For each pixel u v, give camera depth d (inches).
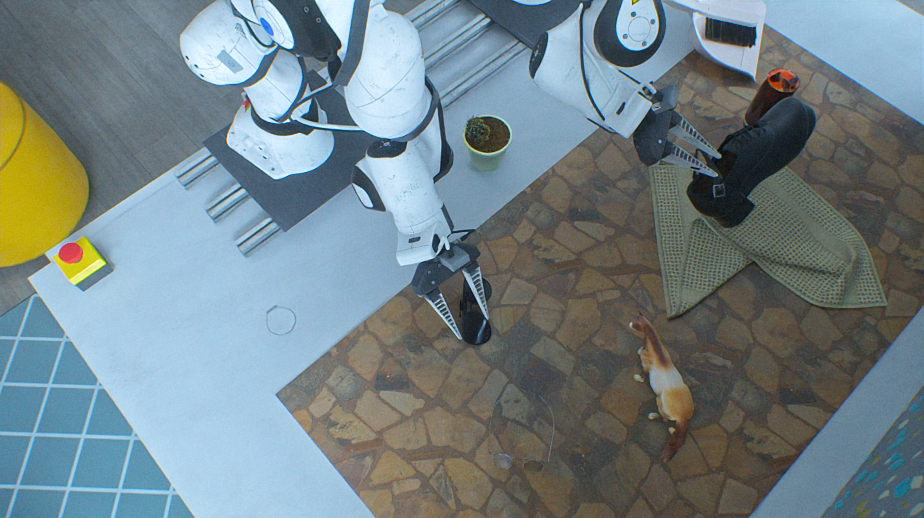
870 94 57.08
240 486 43.13
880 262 49.89
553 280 49.43
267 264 50.33
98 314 48.60
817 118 55.98
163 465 43.76
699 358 46.65
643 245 50.69
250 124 50.08
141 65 95.70
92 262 48.14
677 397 40.38
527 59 59.30
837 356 46.64
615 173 53.65
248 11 35.99
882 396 45.46
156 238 51.41
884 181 53.11
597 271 49.74
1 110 71.04
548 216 51.90
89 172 87.46
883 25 60.81
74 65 95.80
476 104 57.06
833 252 50.13
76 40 97.97
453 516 42.11
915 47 59.59
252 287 49.48
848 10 61.69
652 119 41.42
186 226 51.87
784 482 42.99
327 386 45.95
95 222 52.23
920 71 58.34
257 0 29.25
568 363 46.55
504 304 48.59
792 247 49.60
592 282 49.33
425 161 43.85
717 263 49.55
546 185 53.18
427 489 42.85
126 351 47.31
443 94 56.05
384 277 49.77
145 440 44.50
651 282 49.30
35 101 92.88
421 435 44.40
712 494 42.58
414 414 45.03
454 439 44.26
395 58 31.31
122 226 51.91
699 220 51.37
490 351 46.99
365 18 30.54
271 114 46.78
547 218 51.82
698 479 43.00
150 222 52.06
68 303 49.02
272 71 42.96
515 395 45.56
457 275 49.67
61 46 97.46
